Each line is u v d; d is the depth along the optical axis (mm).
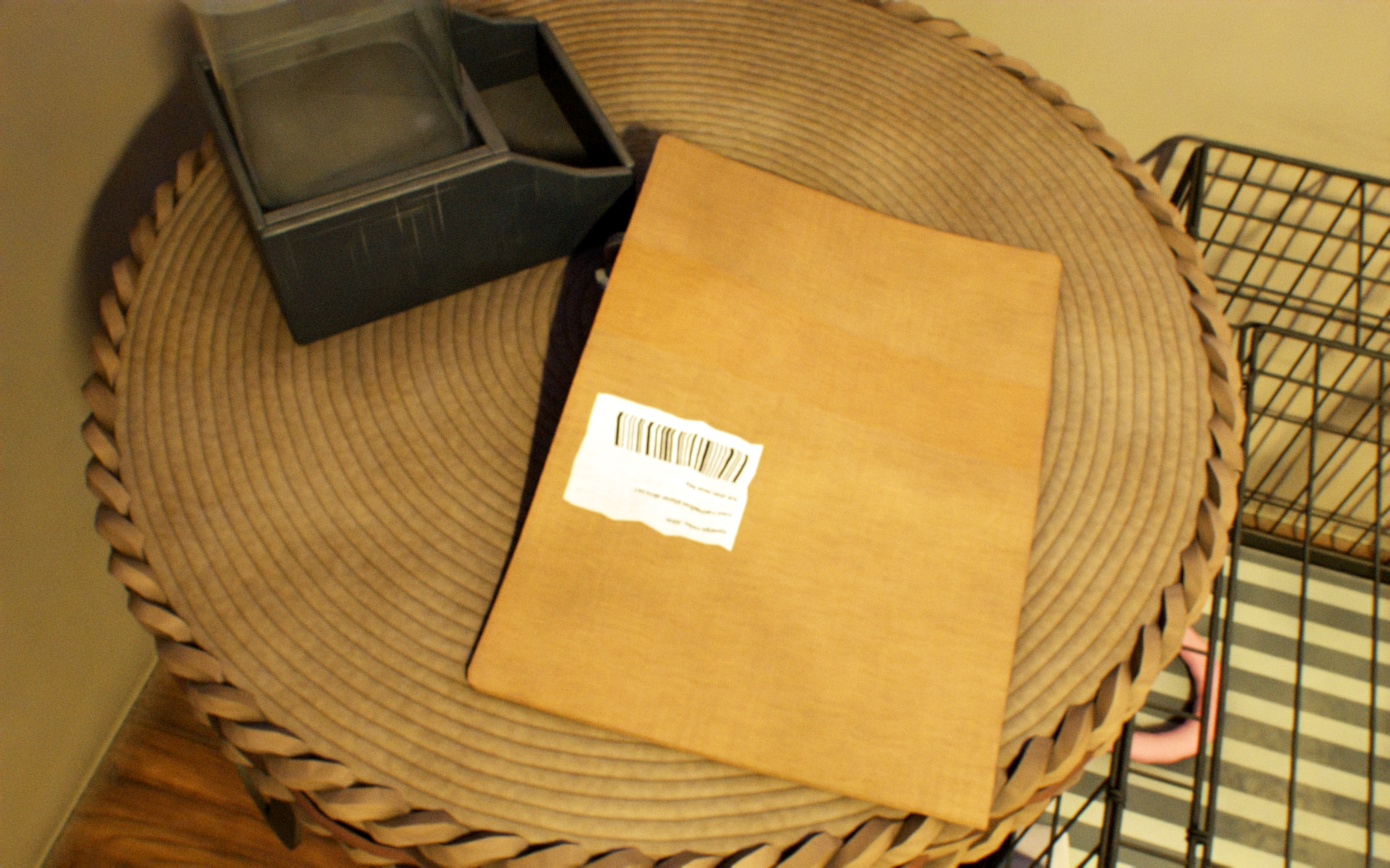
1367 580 1259
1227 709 1180
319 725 526
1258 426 1240
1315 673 1201
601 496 572
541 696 530
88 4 894
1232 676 1197
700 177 644
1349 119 950
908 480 584
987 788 511
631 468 575
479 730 526
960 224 680
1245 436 807
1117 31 950
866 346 619
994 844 565
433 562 567
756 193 651
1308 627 1226
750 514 572
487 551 570
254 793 709
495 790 513
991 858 1136
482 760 520
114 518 573
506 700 533
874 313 631
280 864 1133
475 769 517
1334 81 929
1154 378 629
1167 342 641
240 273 651
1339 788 1143
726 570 561
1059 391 624
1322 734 1169
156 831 1146
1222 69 949
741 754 519
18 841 1085
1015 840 921
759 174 662
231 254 657
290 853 1138
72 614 1073
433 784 514
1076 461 602
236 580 560
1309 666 1204
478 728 527
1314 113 955
